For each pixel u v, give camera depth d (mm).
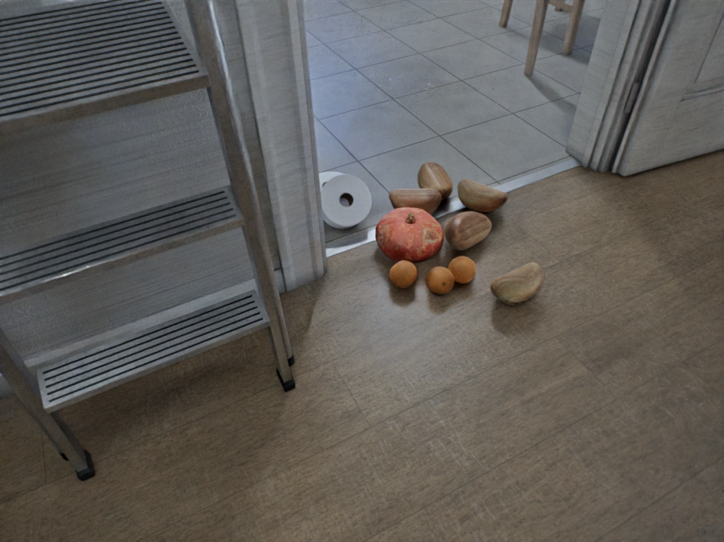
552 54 2420
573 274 1410
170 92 728
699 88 1586
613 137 1658
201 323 1006
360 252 1494
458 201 1646
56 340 1170
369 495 1004
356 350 1249
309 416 1128
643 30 1443
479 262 1452
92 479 1041
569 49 2388
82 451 1031
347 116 2055
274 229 1256
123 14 794
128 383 1199
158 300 1234
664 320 1290
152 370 960
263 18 944
